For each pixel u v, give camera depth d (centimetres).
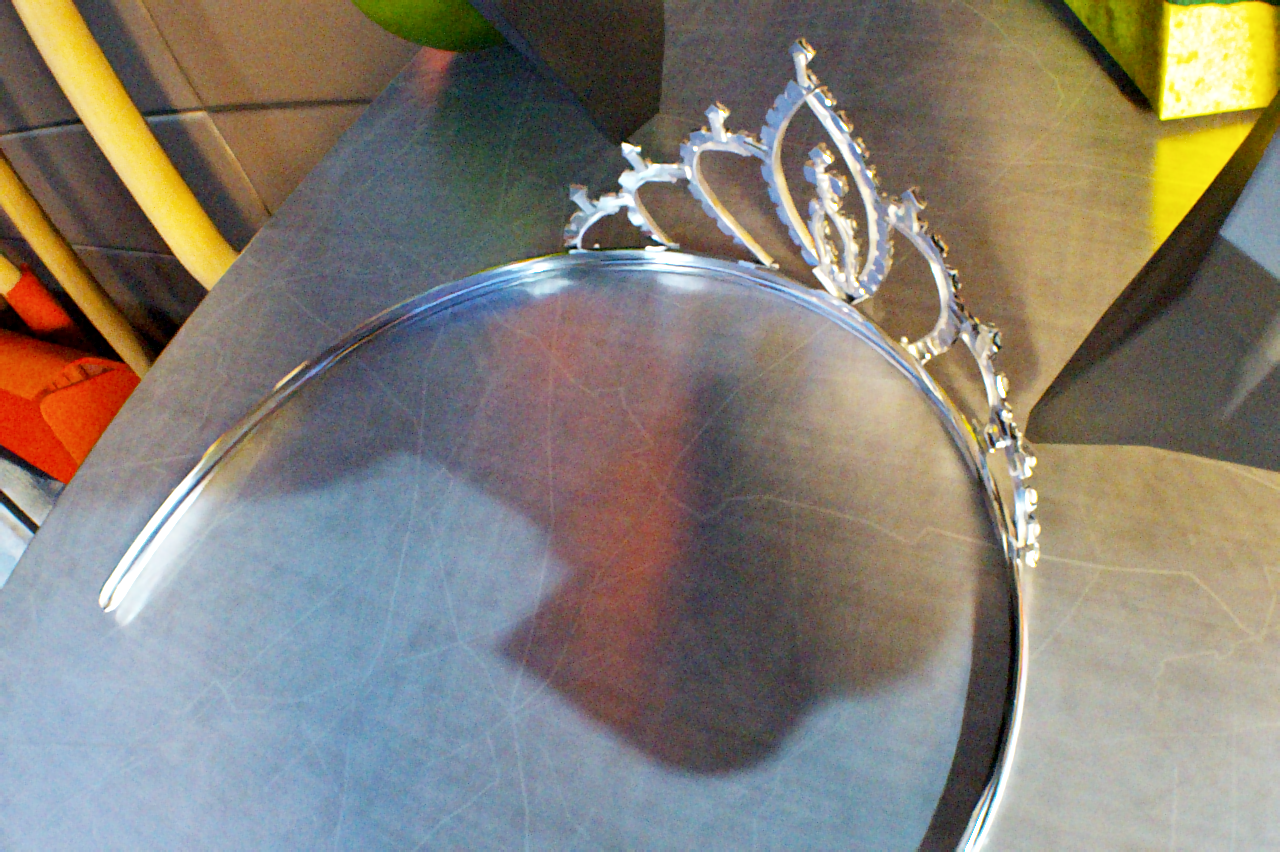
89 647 15.4
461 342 17.3
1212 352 5.8
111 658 15.1
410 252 19.4
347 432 16.7
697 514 13.8
